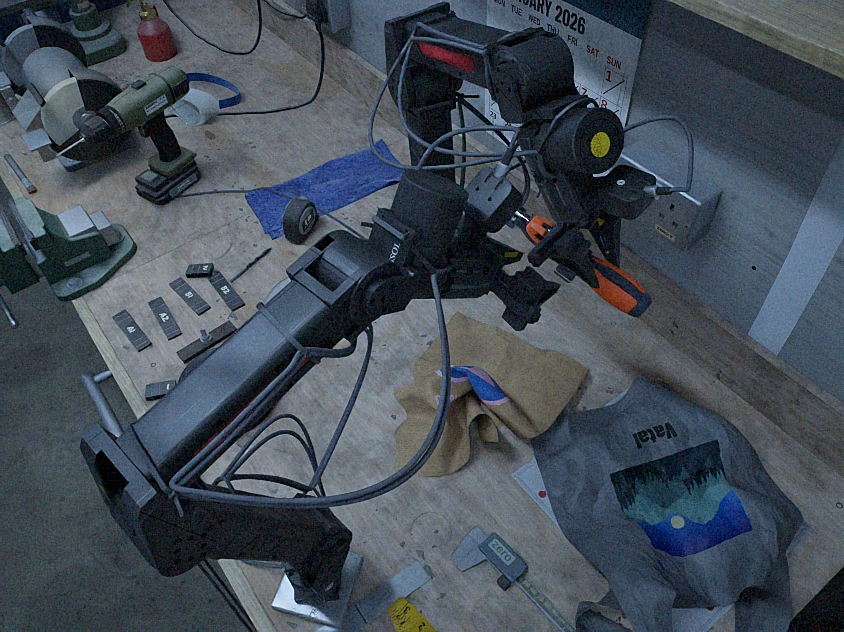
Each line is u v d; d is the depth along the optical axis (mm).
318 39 1614
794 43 558
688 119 894
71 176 1467
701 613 848
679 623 842
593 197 736
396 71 905
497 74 711
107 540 1899
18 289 1209
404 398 1034
